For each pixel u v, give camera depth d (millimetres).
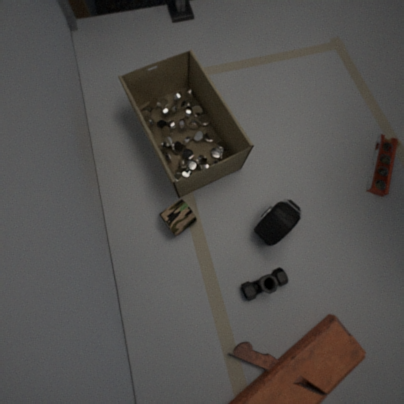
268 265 480
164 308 451
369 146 568
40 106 342
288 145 562
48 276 254
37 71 365
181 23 665
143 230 493
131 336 436
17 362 188
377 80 627
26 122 292
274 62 635
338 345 416
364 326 453
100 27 651
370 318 457
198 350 432
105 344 348
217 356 431
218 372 423
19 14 360
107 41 638
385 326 454
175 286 463
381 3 708
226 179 532
